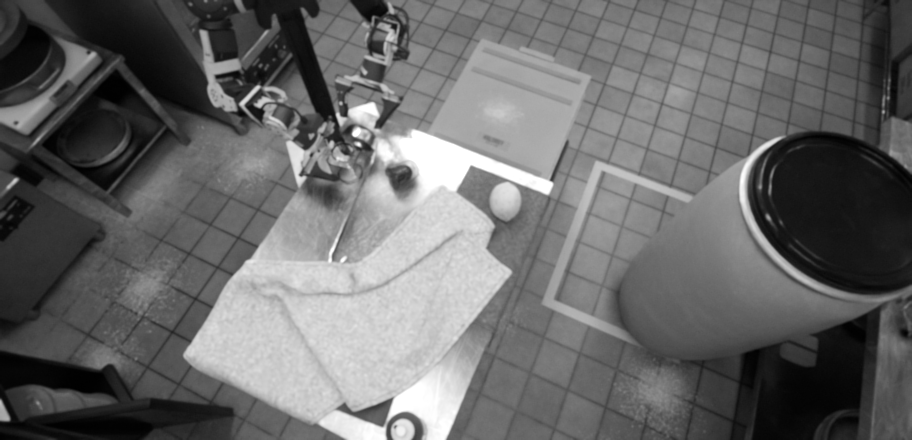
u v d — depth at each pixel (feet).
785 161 3.605
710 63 8.144
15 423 3.854
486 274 3.498
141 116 6.983
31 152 5.225
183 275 6.497
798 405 5.166
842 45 8.337
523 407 5.776
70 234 6.140
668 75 8.025
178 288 6.417
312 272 3.494
